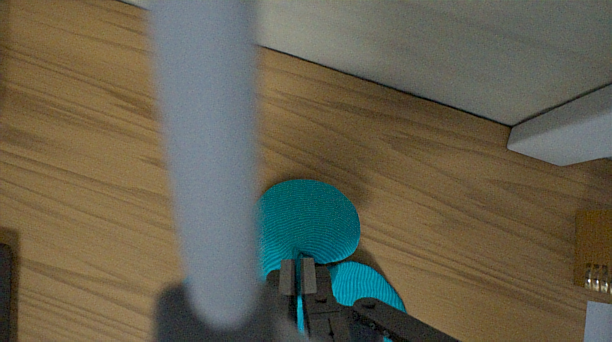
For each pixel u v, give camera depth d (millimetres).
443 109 292
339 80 294
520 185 287
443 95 281
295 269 211
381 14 209
